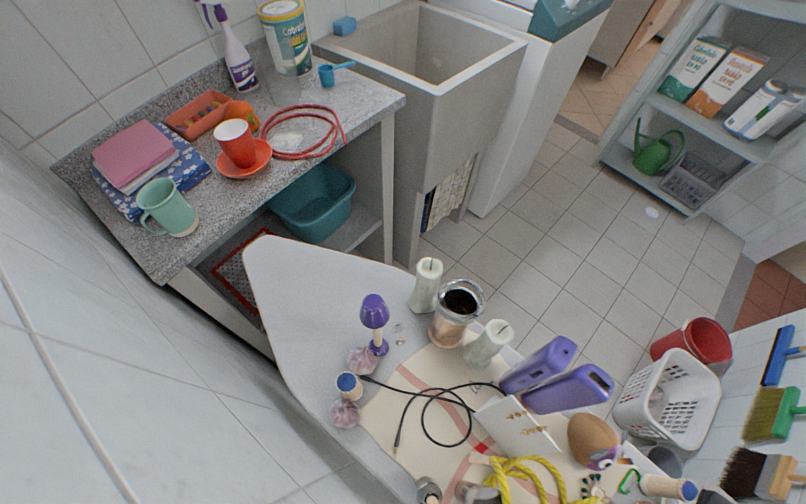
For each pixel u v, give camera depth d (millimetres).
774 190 1389
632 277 1552
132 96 587
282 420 511
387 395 460
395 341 488
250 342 993
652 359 1400
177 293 748
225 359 554
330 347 485
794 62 1095
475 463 416
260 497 220
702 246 1633
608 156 1723
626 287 1532
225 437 261
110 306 281
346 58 771
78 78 500
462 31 875
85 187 621
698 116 1291
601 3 839
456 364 475
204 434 232
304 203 1141
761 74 1160
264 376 787
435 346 484
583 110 2030
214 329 762
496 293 1515
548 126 1365
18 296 158
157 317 400
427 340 488
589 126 1966
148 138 565
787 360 927
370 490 601
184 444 195
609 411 1327
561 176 1789
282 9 597
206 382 347
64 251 286
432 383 465
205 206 584
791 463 689
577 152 1867
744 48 1096
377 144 828
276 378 970
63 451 108
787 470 684
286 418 553
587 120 1990
